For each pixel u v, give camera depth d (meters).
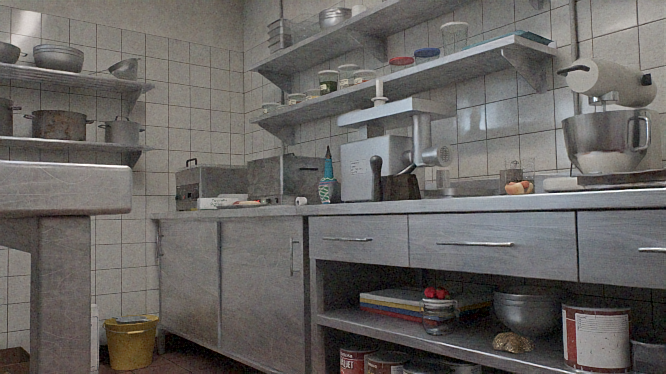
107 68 3.326
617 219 1.167
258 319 2.470
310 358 2.146
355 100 2.590
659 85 1.716
